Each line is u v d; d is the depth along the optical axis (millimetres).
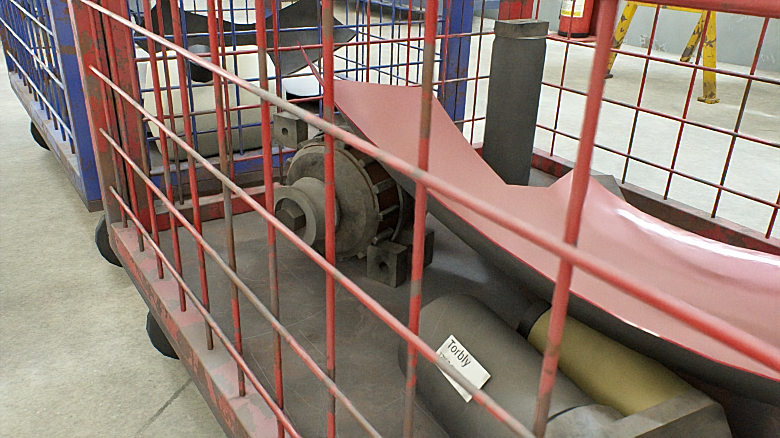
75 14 571
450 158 606
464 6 967
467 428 364
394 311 563
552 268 481
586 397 353
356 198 576
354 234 592
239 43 1222
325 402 453
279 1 1504
